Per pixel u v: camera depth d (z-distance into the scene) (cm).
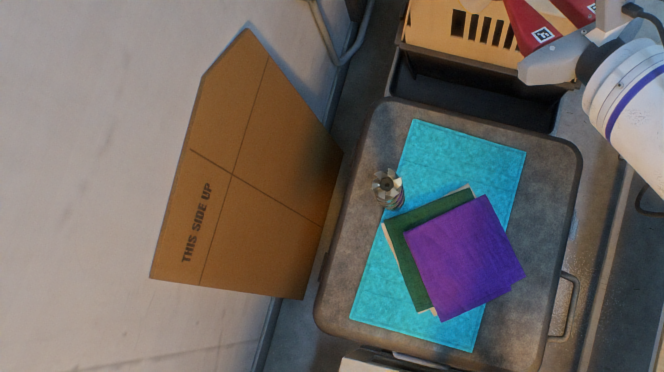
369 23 176.9
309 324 162.9
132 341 85.8
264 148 114.9
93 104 64.2
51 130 58.9
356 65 174.7
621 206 157.4
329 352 161.9
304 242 153.0
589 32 52.9
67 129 61.1
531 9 58.5
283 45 119.3
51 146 59.5
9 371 62.4
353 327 97.3
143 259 83.7
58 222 63.2
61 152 61.0
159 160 81.7
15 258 58.6
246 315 137.7
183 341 104.7
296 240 146.4
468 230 98.2
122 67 67.8
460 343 97.0
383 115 102.9
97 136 66.3
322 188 157.7
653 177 48.3
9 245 57.5
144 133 76.1
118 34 65.6
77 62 60.3
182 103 84.2
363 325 97.4
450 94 130.0
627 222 170.3
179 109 83.8
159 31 73.5
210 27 86.7
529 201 101.5
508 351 97.5
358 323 97.4
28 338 63.4
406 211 100.1
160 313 93.1
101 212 70.6
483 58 110.0
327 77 157.8
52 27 56.4
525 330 98.1
